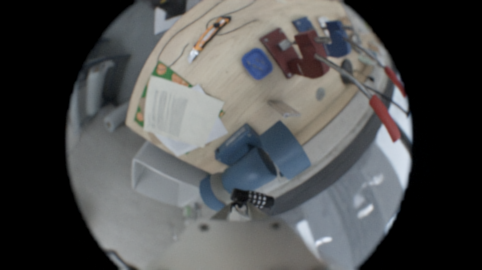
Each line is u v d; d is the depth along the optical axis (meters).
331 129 0.350
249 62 0.251
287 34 0.189
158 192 0.700
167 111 0.295
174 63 0.210
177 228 0.653
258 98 0.337
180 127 0.344
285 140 0.223
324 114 0.404
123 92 0.644
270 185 0.439
